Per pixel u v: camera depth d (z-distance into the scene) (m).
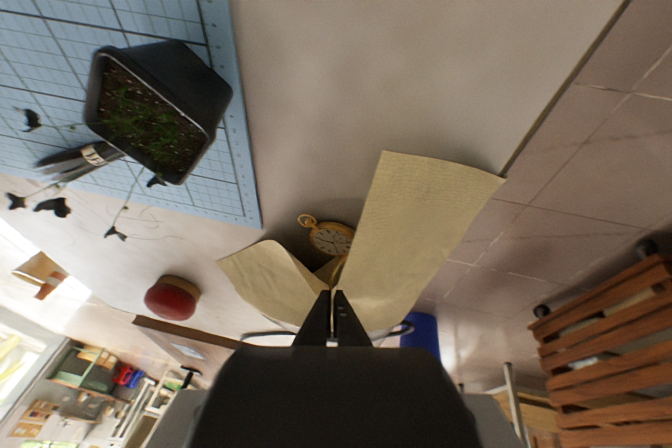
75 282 2.998
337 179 0.209
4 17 0.166
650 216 0.993
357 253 0.151
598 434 1.042
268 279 0.314
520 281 1.416
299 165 0.207
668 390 0.931
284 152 0.201
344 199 0.223
